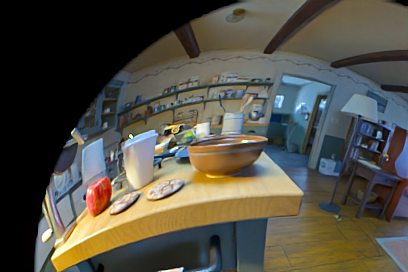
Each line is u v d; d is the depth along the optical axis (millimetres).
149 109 774
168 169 281
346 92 2169
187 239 277
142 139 128
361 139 3187
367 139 3223
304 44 848
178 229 206
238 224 297
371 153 3557
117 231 134
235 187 238
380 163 3611
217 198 210
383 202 2377
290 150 4461
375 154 3552
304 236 1668
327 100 2308
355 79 1909
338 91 2110
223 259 353
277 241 1535
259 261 384
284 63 1336
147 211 159
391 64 1003
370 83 2019
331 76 1791
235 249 348
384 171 1933
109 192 131
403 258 1824
